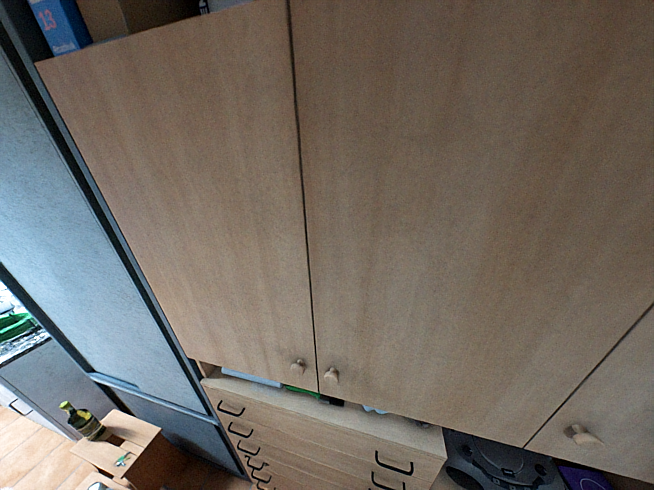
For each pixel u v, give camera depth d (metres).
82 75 0.341
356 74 0.244
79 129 0.393
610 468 0.415
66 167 0.469
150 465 1.146
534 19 0.191
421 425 0.616
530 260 0.284
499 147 0.239
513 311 0.323
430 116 0.243
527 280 0.296
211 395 0.807
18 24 0.350
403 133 0.258
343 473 0.800
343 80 0.250
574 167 0.229
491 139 0.238
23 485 1.329
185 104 0.316
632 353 0.303
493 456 0.672
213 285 0.496
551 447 0.434
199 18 0.262
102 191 0.453
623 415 0.353
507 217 0.268
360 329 0.430
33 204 0.572
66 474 1.368
